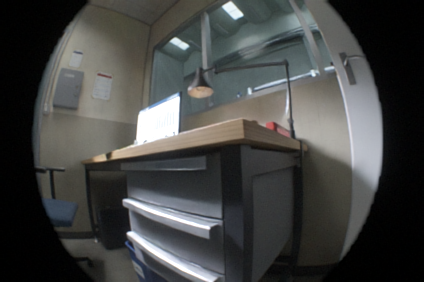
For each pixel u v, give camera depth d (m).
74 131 1.261
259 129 0.275
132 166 0.476
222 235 0.285
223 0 1.258
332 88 0.687
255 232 0.379
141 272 0.632
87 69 1.384
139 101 1.893
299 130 0.808
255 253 0.373
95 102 1.463
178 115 1.101
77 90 1.235
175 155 0.465
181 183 0.366
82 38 1.289
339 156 0.652
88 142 1.373
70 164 1.191
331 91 0.692
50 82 1.020
